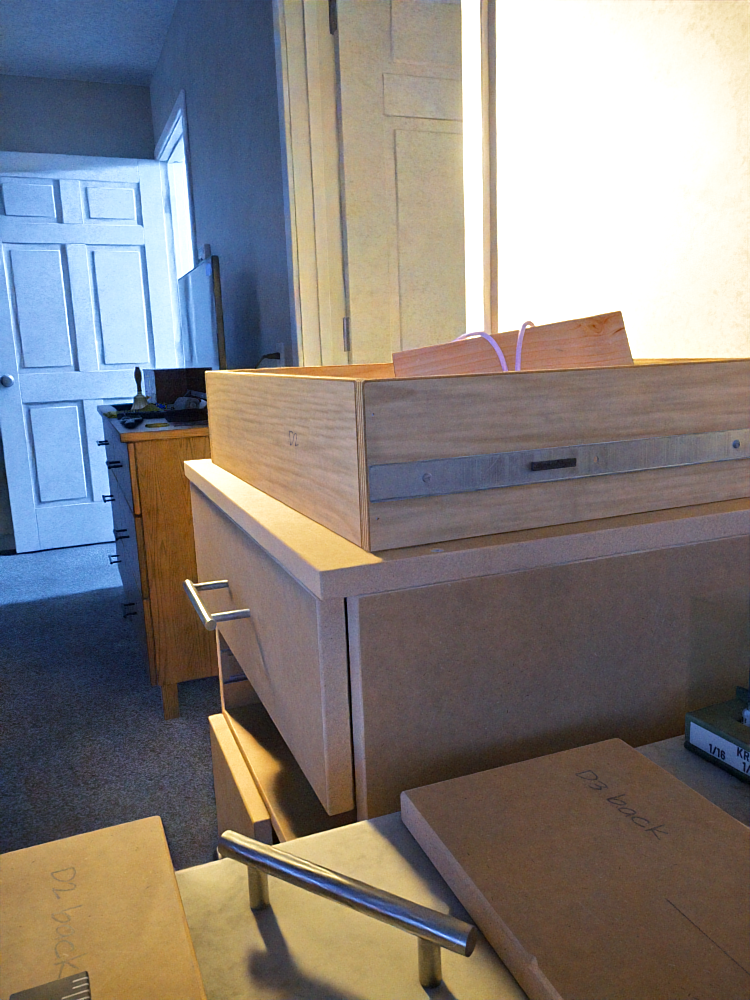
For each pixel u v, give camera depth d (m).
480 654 0.516
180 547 2.133
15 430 4.072
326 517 0.570
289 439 0.634
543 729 0.546
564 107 0.950
